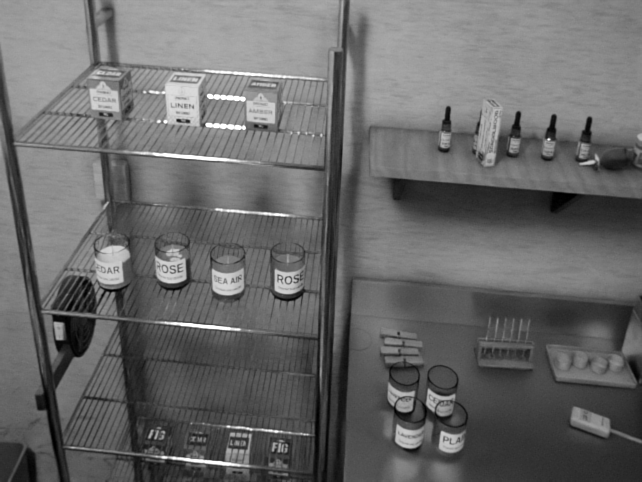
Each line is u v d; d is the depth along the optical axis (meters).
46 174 1.694
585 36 1.455
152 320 1.227
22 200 1.143
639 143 1.424
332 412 1.930
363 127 1.578
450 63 1.501
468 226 1.659
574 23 1.445
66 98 1.607
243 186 1.664
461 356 1.654
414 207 1.650
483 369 1.619
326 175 1.074
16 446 2.019
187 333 1.859
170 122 1.186
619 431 1.452
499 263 1.693
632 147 1.535
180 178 1.669
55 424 1.337
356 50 1.506
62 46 1.556
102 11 1.480
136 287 1.811
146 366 1.917
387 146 1.477
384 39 1.491
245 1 1.482
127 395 1.815
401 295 1.733
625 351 1.679
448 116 1.437
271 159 1.629
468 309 1.734
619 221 1.622
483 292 1.711
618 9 1.427
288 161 1.628
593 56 1.470
